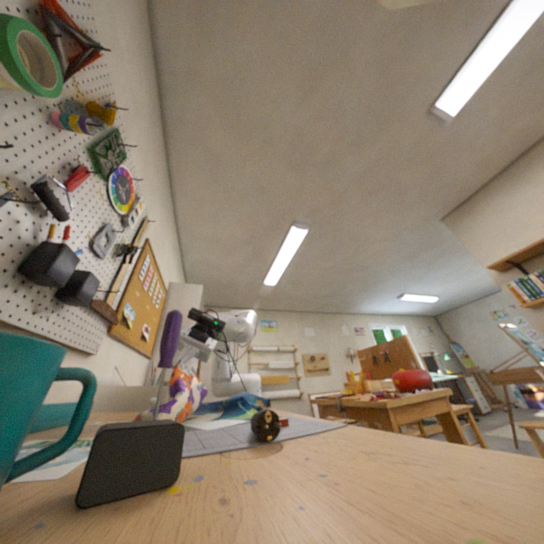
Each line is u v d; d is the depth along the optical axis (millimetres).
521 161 1301
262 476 135
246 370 3029
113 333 796
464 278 3168
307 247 2221
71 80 414
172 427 140
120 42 585
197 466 158
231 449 199
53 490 111
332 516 85
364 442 192
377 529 73
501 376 1860
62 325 497
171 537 76
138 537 76
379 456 150
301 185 1531
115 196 678
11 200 319
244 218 1804
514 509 70
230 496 109
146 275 1155
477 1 696
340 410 1217
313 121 1133
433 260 2594
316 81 961
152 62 829
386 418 927
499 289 3763
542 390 2978
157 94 948
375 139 1228
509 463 106
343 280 2950
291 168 1403
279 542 72
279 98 1025
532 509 68
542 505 69
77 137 467
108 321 746
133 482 111
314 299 3504
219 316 722
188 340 520
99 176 585
